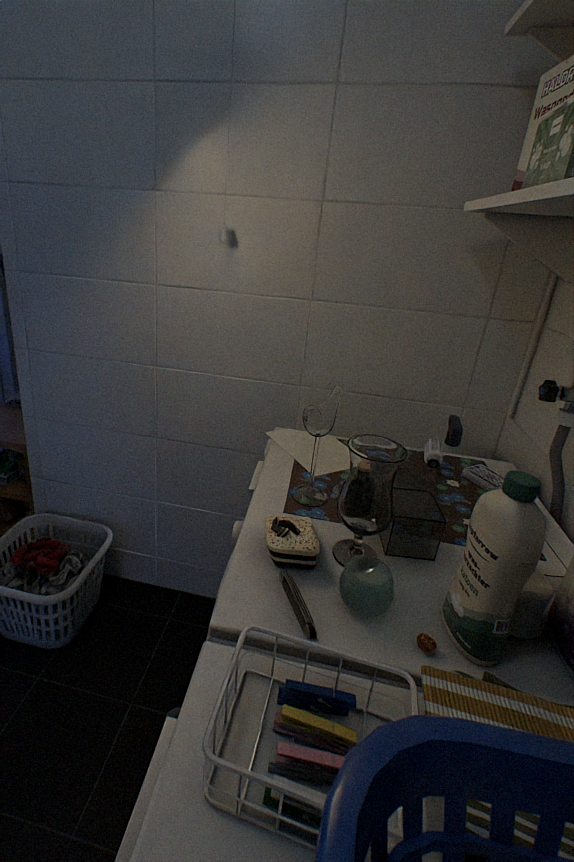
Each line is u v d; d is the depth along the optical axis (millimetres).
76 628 1413
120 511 1565
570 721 388
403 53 953
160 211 1178
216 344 1273
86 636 1435
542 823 250
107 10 1046
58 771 1083
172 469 1455
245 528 714
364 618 562
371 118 1006
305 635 528
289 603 577
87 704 1236
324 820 213
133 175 1162
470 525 515
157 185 1157
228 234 1161
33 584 1383
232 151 1091
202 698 454
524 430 1054
